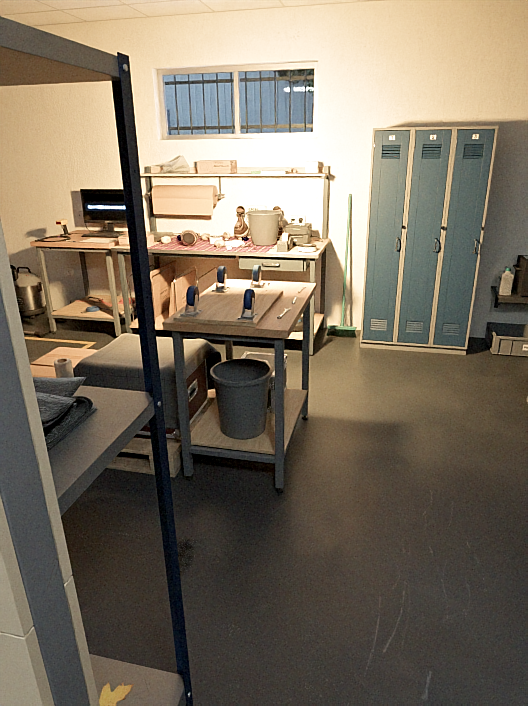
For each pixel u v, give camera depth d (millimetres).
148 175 4564
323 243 4432
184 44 4368
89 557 2186
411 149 3817
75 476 862
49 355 3304
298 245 4074
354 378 3889
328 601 1962
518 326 4545
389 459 2864
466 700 1599
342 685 1650
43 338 4793
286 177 4581
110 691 1465
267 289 2811
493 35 3852
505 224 4312
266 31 4190
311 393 3655
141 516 2432
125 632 1841
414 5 3896
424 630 1838
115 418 1050
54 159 5020
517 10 3762
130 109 930
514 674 1677
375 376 3920
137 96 4617
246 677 1679
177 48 4392
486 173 3760
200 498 2555
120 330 4742
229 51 4308
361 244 4646
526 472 2734
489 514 2422
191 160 4718
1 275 517
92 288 5457
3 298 524
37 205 5246
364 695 1619
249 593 2001
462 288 4101
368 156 4362
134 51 4481
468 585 2026
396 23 3965
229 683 1660
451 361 4184
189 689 1513
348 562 2148
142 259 1020
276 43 4206
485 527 2338
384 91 4155
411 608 1927
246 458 2563
